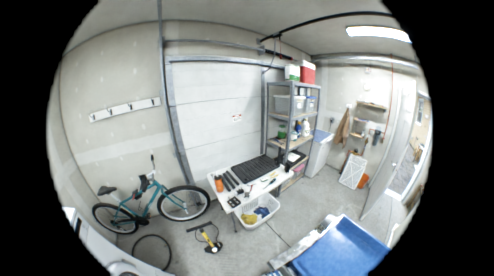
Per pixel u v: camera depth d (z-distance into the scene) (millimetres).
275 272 379
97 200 709
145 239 873
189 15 795
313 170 1929
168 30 828
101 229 490
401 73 578
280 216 1376
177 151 1240
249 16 932
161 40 742
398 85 712
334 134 2103
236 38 1231
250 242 1052
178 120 1151
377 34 442
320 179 1954
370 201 919
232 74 1311
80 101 497
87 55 390
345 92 1702
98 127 707
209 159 1482
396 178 1126
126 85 800
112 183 881
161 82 921
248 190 1081
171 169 1297
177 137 1191
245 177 1222
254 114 1652
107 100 716
